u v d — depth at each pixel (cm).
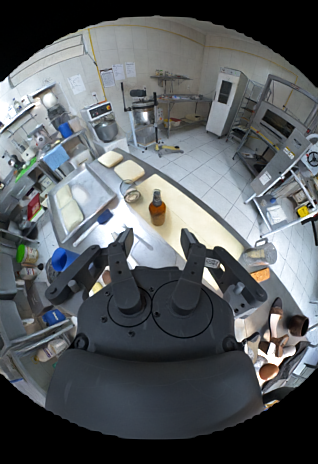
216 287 29.3
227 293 5.5
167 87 138.3
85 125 122.8
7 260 58.2
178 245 35.0
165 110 192.7
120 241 9.8
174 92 156.7
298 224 124.1
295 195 128.6
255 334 14.5
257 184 102.4
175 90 152.5
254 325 22.5
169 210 39.9
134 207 40.8
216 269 8.8
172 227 37.3
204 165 174.1
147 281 5.8
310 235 112.5
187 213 39.1
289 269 98.0
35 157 78.8
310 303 64.3
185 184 156.3
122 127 172.1
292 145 42.3
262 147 183.4
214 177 162.3
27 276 91.6
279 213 108.9
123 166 47.5
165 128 199.8
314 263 90.3
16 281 66.5
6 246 84.7
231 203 142.4
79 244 36.4
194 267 6.1
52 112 62.2
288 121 46.2
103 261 8.7
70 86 56.0
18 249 94.2
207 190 151.5
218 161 180.2
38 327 66.1
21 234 109.7
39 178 111.0
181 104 197.6
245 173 169.2
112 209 41.2
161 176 46.9
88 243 36.4
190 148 196.8
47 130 84.4
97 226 38.8
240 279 5.4
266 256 22.8
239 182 159.0
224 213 136.4
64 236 36.3
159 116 154.0
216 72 99.9
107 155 52.9
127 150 165.0
